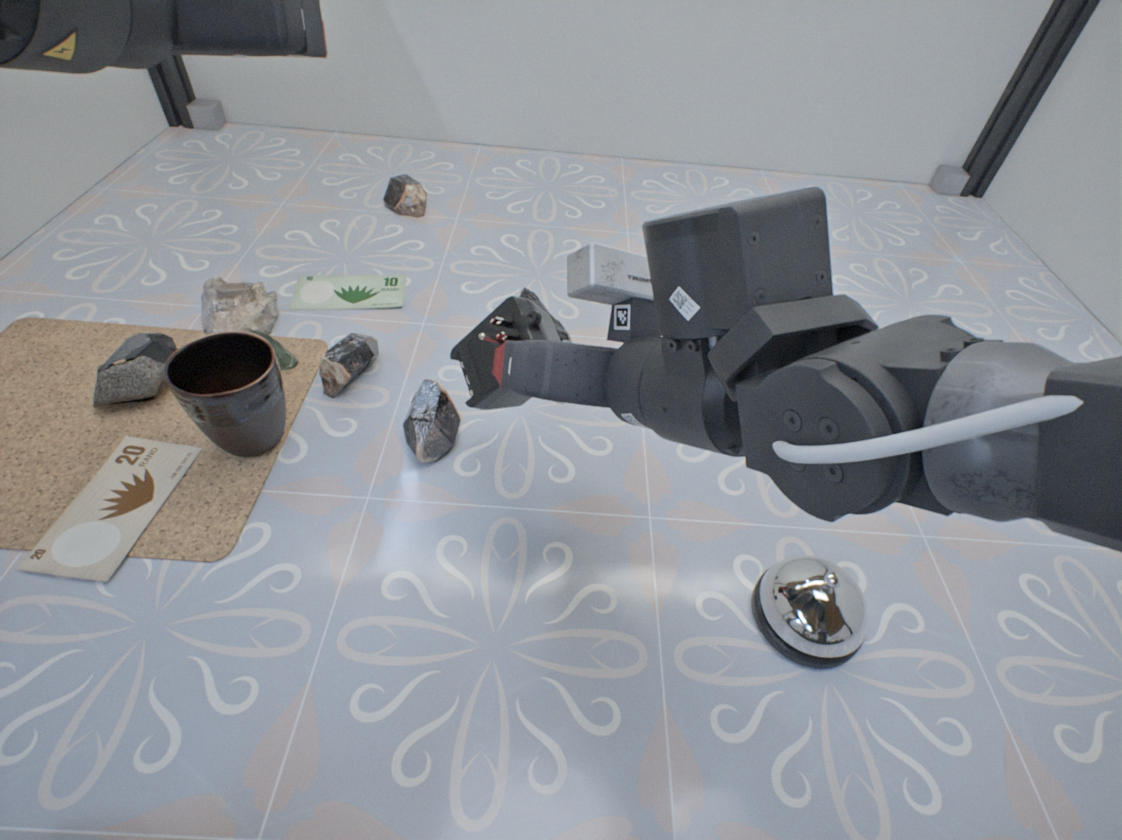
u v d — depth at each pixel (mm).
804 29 907
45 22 207
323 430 572
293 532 494
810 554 517
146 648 422
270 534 491
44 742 378
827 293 250
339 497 521
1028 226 938
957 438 165
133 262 733
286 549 483
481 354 454
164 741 383
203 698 403
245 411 484
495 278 768
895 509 558
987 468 169
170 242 768
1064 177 877
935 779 402
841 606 432
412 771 382
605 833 367
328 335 667
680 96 979
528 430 591
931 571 514
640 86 970
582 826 369
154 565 465
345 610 452
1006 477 166
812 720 422
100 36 231
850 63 938
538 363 330
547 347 330
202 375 519
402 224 842
